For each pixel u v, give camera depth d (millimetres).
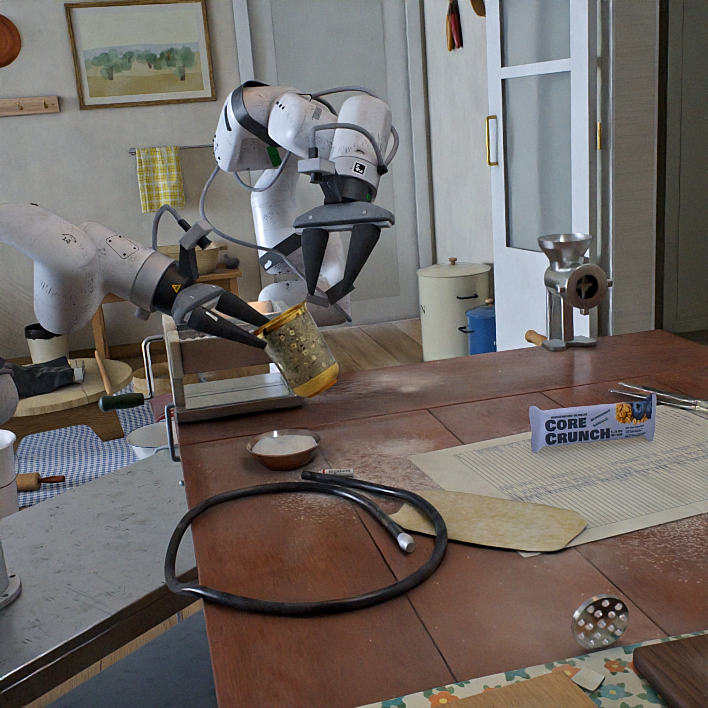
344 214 1188
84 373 3540
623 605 694
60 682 1109
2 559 1220
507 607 771
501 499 970
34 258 1032
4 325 4628
